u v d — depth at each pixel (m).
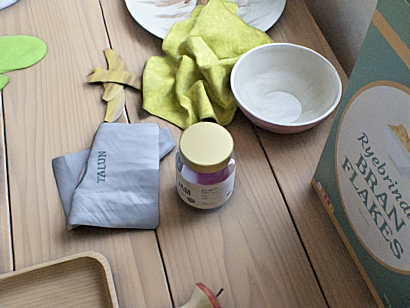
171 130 0.716
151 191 0.651
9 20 0.836
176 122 0.721
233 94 0.678
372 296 0.587
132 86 0.761
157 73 0.759
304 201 0.656
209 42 0.771
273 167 0.685
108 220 0.615
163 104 0.733
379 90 0.458
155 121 0.724
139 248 0.614
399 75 0.423
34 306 0.566
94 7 0.859
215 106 0.737
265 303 0.580
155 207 0.641
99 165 0.651
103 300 0.569
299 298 0.584
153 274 0.596
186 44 0.747
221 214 0.643
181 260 0.607
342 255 0.615
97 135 0.687
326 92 0.715
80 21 0.838
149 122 0.723
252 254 0.613
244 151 0.698
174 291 0.585
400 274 0.512
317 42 0.822
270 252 0.615
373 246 0.552
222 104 0.721
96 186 0.633
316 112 0.712
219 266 0.604
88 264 0.587
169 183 0.667
